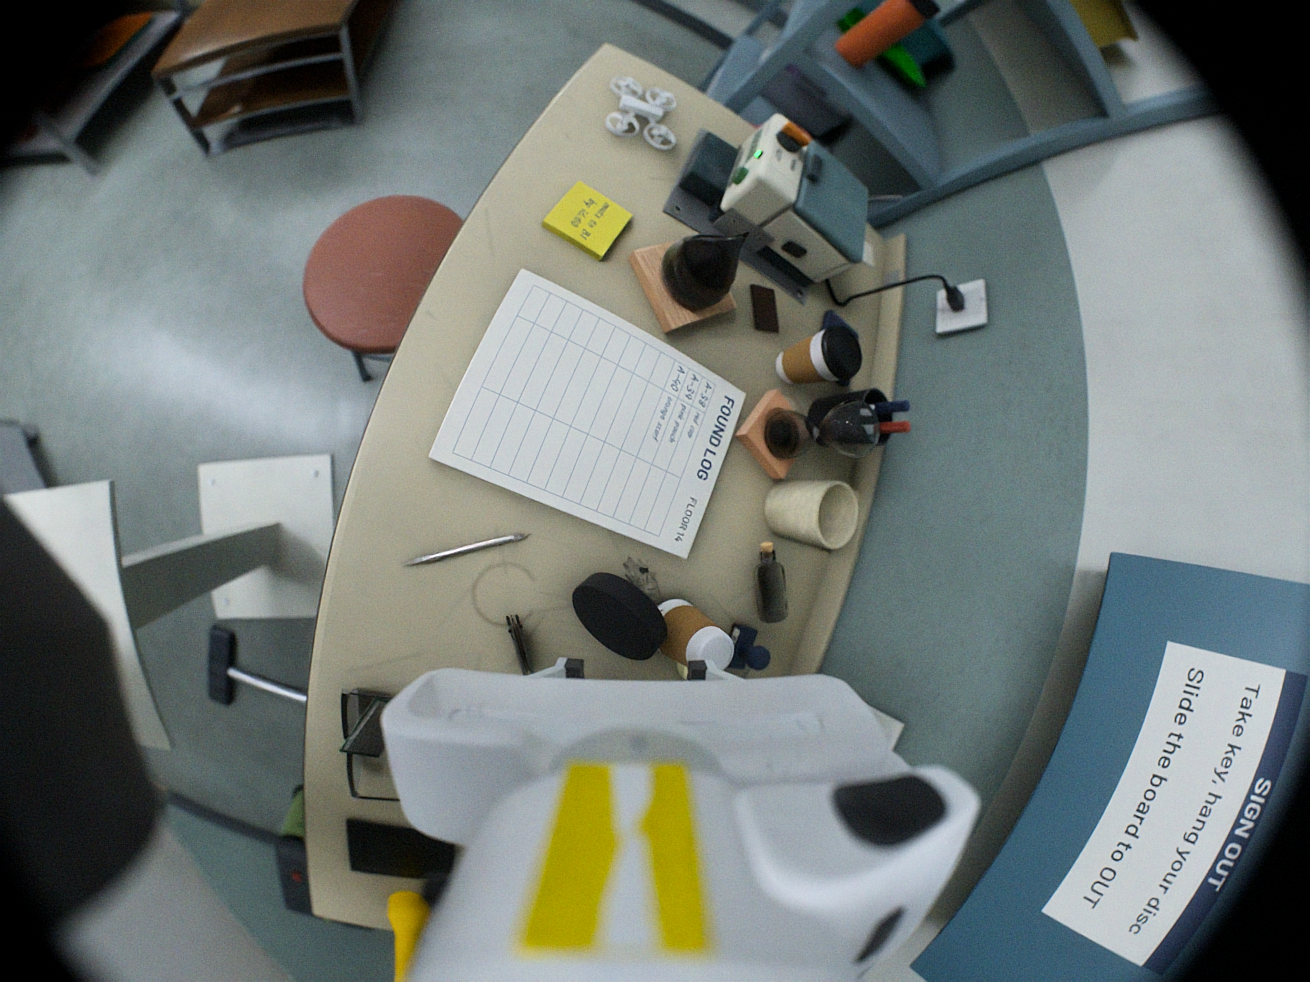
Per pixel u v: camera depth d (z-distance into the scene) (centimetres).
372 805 34.9
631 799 6.6
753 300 46.5
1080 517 25.6
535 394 37.3
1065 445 28.1
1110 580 16.9
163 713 69.9
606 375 39.6
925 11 19.3
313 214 78.6
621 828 5.8
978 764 27.7
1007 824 21.7
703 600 48.1
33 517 15.1
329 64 55.4
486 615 38.8
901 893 5.1
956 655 35.0
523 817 6.5
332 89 59.0
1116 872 7.5
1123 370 21.4
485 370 35.3
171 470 71.3
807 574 54.5
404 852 35.4
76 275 39.5
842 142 77.0
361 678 34.3
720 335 45.7
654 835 5.6
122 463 62.4
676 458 43.4
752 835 5.8
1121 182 15.9
